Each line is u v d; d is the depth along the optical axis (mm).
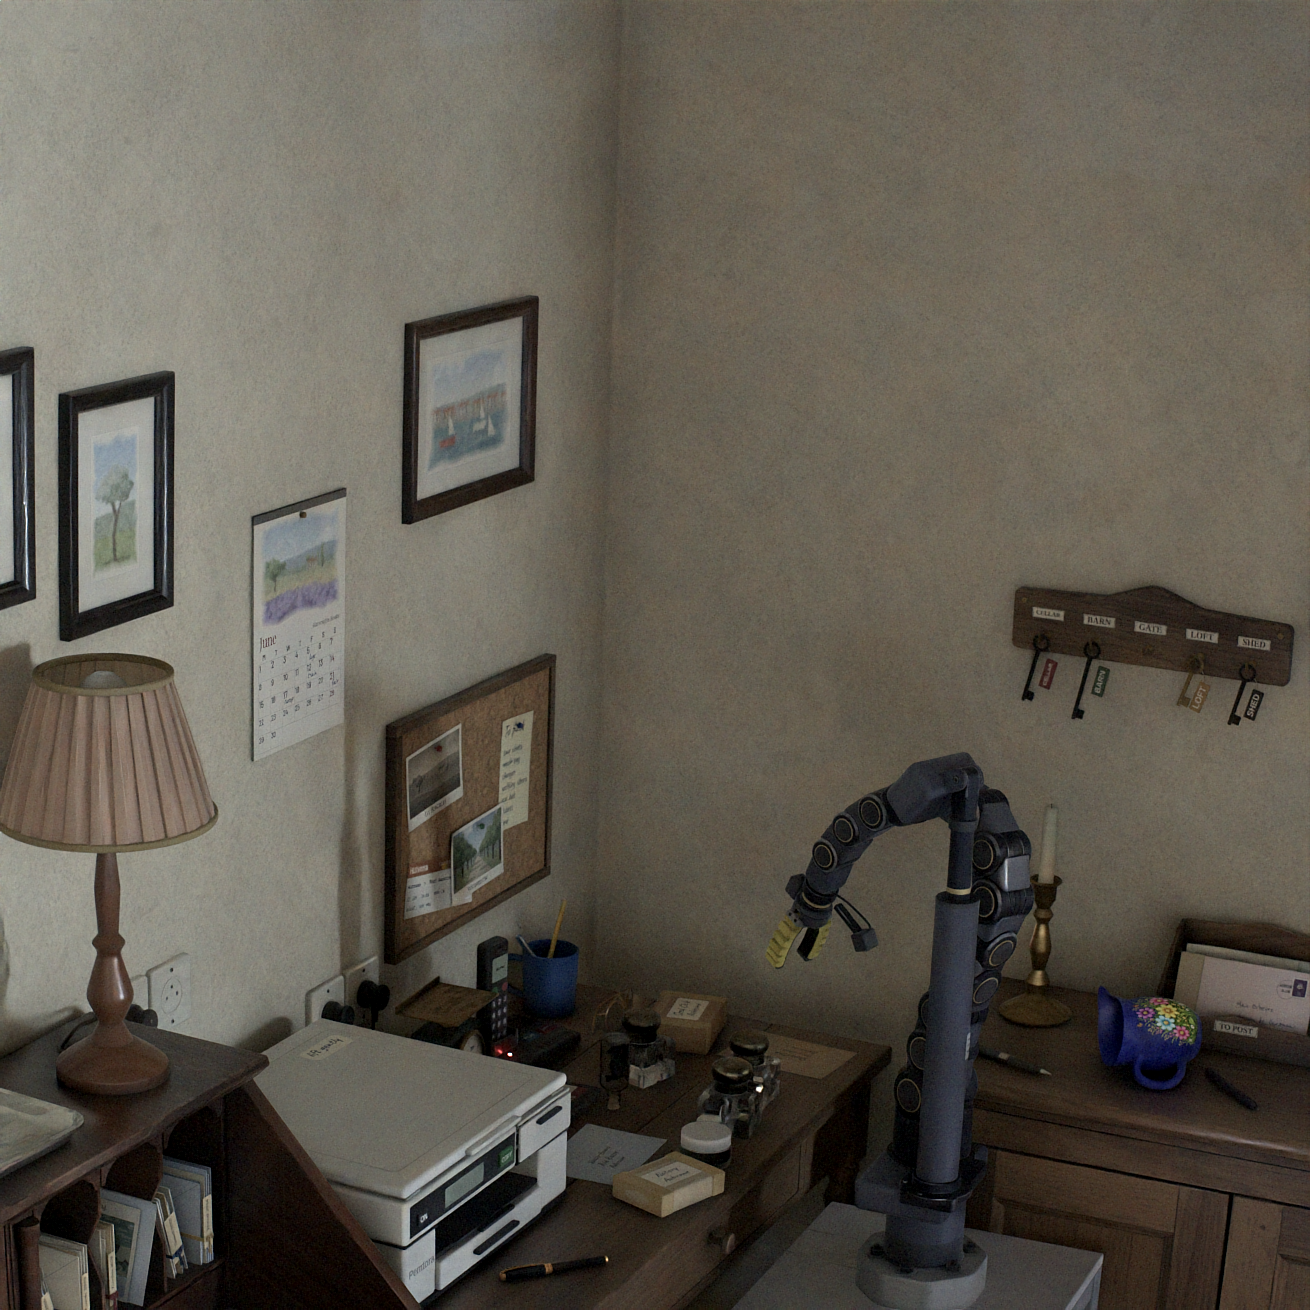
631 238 4257
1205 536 3964
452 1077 3531
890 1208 3539
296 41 3422
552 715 4248
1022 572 4096
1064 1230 3839
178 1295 3154
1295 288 3832
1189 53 3826
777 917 4385
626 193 4245
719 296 4214
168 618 3360
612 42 4165
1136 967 4142
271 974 3675
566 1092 3561
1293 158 3793
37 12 2966
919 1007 3565
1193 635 3982
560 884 4396
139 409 3240
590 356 4243
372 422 3714
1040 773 4147
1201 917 4081
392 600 3824
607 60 4159
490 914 4201
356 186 3595
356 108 3568
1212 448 3933
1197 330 3907
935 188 4032
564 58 4040
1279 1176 3674
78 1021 3260
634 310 4280
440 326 3803
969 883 3423
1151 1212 3766
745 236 4176
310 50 3453
